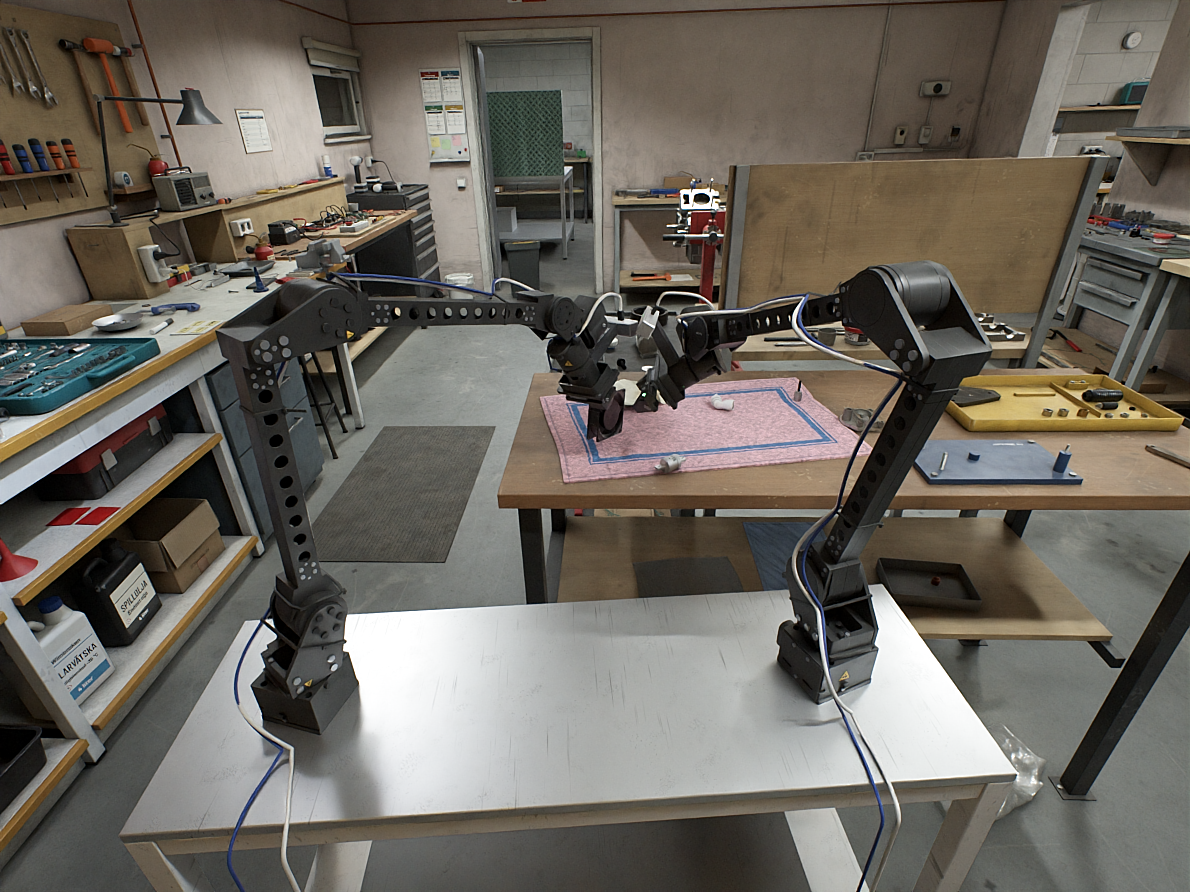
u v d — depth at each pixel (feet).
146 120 8.790
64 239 7.684
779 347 5.777
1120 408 4.434
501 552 7.926
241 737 2.710
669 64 16.108
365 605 7.127
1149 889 4.365
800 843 4.013
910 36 15.596
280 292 2.291
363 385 13.030
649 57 16.052
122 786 5.249
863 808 4.921
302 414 8.890
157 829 2.366
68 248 7.741
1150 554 7.557
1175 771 5.123
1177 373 10.582
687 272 18.201
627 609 3.345
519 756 2.595
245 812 2.406
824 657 2.547
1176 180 10.594
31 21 7.195
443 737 2.684
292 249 10.869
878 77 15.998
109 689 5.708
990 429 4.175
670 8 15.527
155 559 6.572
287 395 8.483
